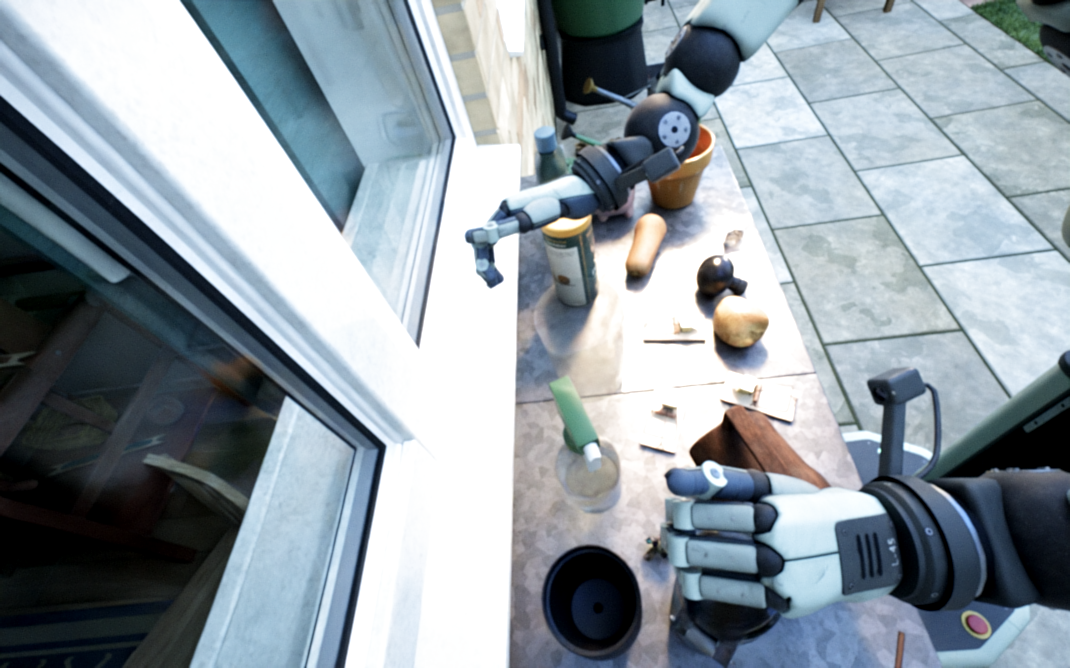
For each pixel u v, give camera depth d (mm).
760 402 698
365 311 410
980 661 973
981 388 1526
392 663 383
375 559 412
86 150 218
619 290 877
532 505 672
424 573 461
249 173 288
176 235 258
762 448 509
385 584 402
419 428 492
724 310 750
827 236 2004
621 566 478
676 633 555
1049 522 238
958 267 1807
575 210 444
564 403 479
